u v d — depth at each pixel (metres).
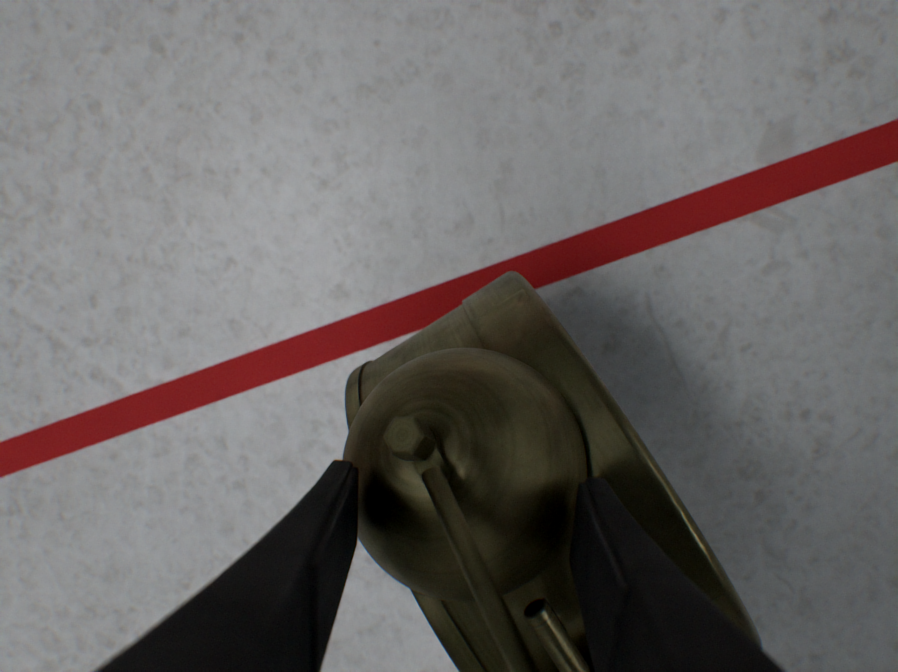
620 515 0.092
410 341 0.161
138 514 0.246
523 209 0.220
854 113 0.208
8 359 0.240
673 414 0.227
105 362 0.238
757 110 0.210
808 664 0.237
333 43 0.216
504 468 0.101
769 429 0.225
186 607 0.066
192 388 0.237
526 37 0.211
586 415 0.119
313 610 0.078
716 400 0.225
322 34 0.215
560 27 0.210
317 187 0.223
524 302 0.140
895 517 0.227
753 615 0.235
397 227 0.223
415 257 0.224
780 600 0.234
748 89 0.209
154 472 0.243
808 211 0.213
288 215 0.225
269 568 0.073
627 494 0.115
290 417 0.236
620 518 0.091
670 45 0.209
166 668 0.057
